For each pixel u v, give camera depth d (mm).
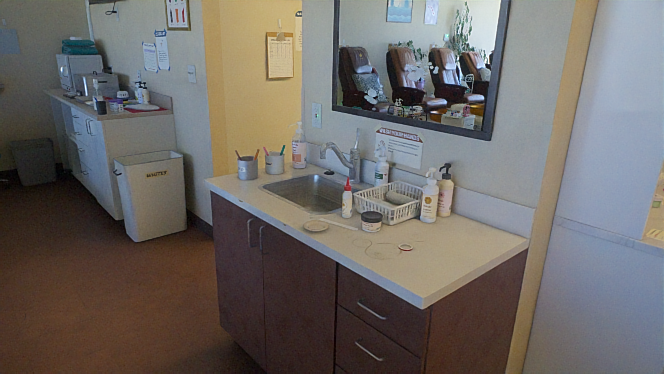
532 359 1634
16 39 4255
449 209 1529
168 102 3395
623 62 1231
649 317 1310
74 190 4253
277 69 3178
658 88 1183
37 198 4024
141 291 2597
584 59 1294
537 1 1231
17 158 4215
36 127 4561
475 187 1501
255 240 1684
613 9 1224
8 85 4317
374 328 1254
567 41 1193
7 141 4431
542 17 1229
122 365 2011
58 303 2462
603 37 1256
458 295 1160
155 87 3588
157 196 3195
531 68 1280
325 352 1465
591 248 1396
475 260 1232
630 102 1238
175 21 3029
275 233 1559
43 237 3256
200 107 3020
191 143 3260
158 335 2218
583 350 1481
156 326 2286
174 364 2024
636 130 1240
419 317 1106
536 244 1431
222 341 2185
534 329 1604
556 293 1513
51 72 4522
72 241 3204
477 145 1463
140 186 3092
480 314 1285
